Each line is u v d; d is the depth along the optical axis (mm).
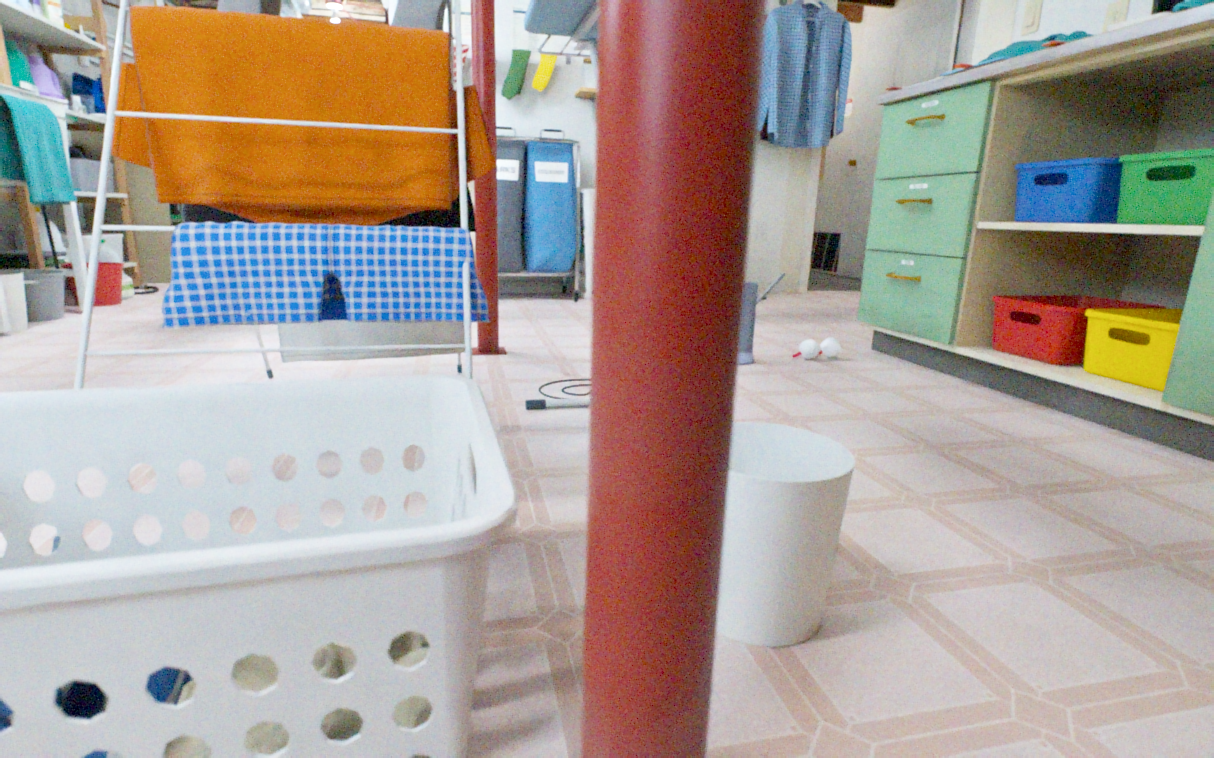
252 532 735
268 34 1072
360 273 1022
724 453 308
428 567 416
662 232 269
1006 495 1116
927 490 1128
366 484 764
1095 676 671
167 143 1081
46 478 1084
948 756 565
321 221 1205
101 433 683
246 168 1111
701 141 260
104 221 3651
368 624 419
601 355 300
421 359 2022
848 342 2494
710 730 587
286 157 1120
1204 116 1759
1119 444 1395
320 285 1012
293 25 1086
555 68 3533
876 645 711
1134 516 1047
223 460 718
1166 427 1386
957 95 1845
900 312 2107
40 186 2236
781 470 820
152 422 695
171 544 713
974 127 1788
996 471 1224
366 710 445
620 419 296
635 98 261
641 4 252
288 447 735
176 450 704
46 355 1947
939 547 930
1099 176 1549
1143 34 1322
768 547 664
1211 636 742
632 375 288
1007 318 1797
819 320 3027
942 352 2022
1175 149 1831
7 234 3006
